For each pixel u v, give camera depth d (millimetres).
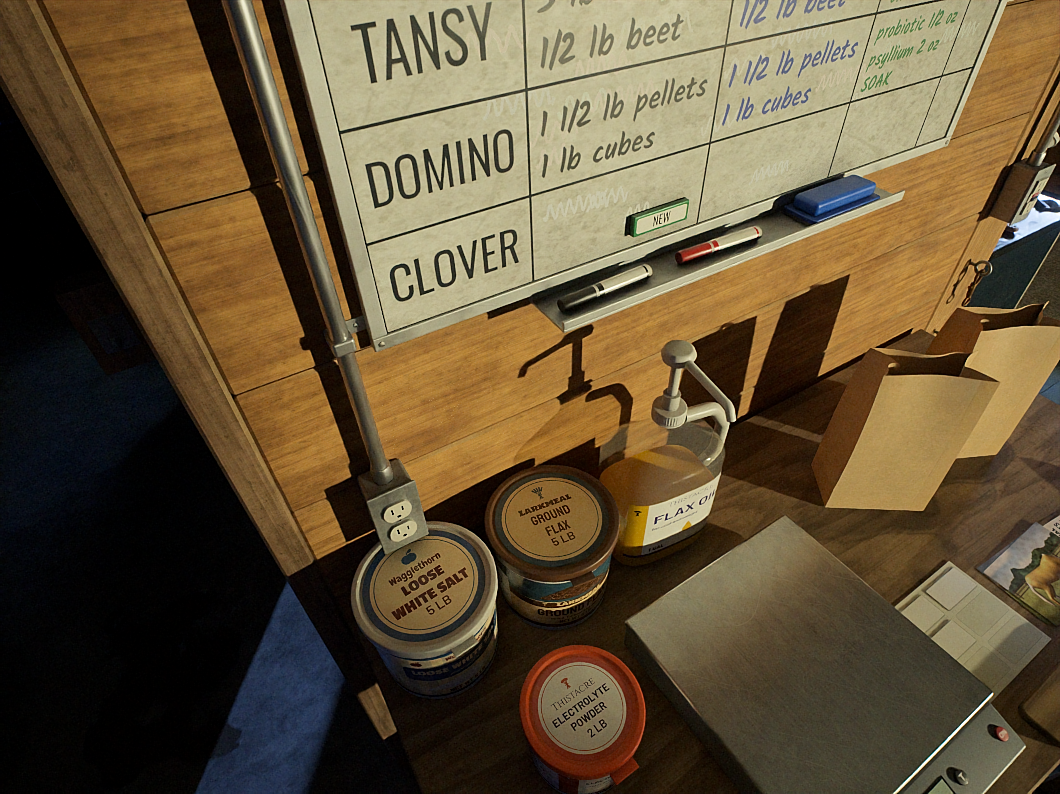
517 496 819
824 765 640
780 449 1065
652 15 546
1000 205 1136
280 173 452
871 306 1141
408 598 716
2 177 2646
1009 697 747
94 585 1905
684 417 770
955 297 1324
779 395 1162
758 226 784
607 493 814
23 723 1602
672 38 570
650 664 762
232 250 494
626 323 803
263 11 411
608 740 630
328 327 550
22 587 1910
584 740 631
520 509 803
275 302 539
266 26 417
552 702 660
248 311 531
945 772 644
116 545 2014
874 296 1123
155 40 391
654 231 710
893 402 821
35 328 2991
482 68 497
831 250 954
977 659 783
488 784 708
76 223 3539
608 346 812
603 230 669
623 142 612
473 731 751
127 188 434
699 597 788
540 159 575
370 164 497
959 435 844
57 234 3521
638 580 893
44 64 369
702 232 749
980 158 1026
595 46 536
